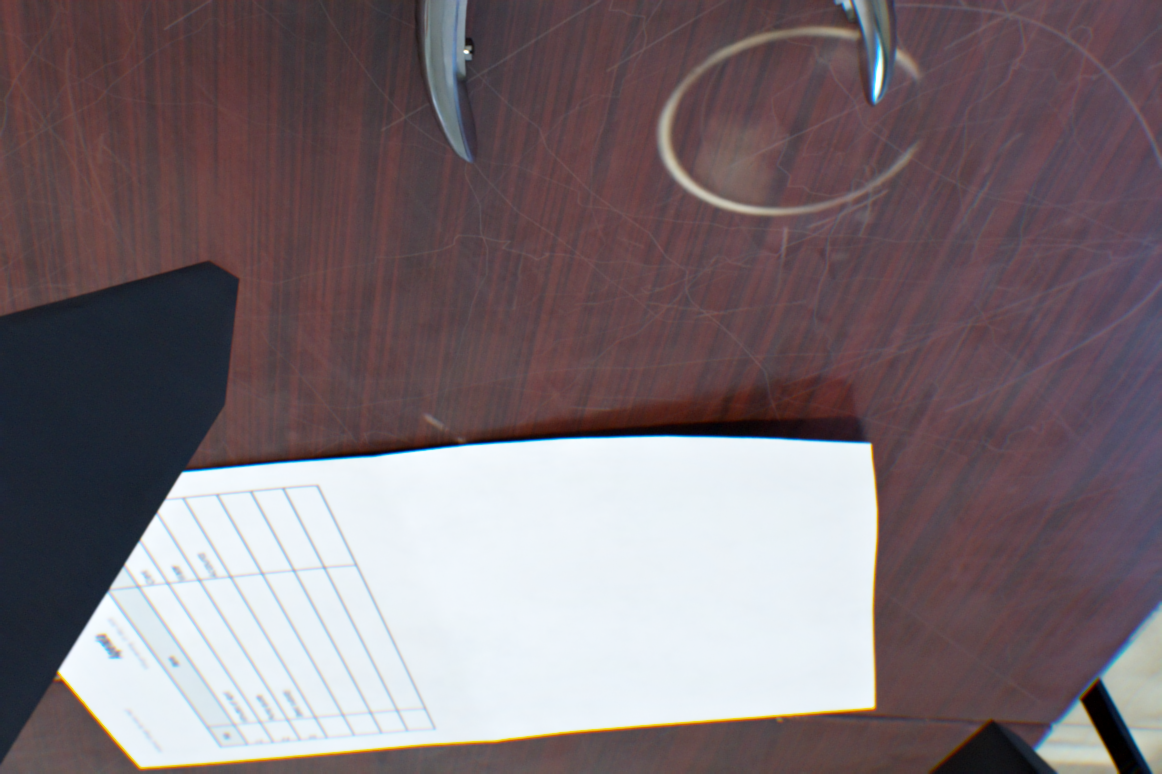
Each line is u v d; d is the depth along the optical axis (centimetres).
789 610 53.6
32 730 61.2
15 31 34.8
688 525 49.5
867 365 43.6
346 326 42.4
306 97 36.2
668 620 54.2
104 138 37.2
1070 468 47.3
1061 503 48.7
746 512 48.7
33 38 34.9
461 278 40.9
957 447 46.5
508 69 35.5
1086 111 36.3
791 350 43.1
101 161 37.8
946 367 43.6
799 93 36.0
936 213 38.9
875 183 38.2
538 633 54.9
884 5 31.7
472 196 38.6
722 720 60.2
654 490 47.9
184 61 35.4
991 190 38.3
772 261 40.3
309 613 53.9
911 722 60.4
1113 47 34.9
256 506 48.9
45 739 61.8
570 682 57.6
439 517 49.2
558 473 47.3
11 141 37.3
